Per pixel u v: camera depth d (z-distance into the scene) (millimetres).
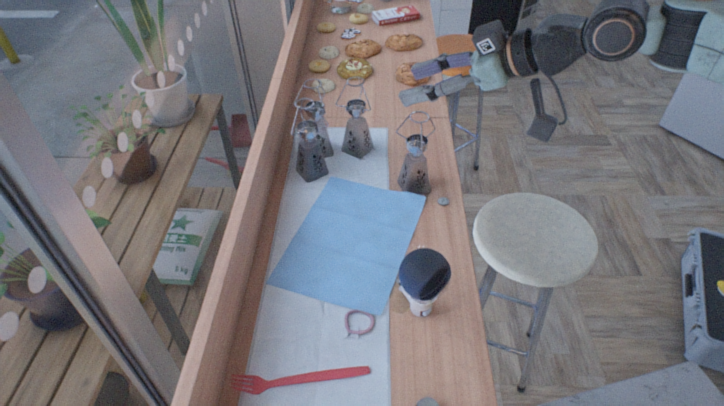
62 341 1099
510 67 479
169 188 1451
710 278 1722
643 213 2157
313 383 720
